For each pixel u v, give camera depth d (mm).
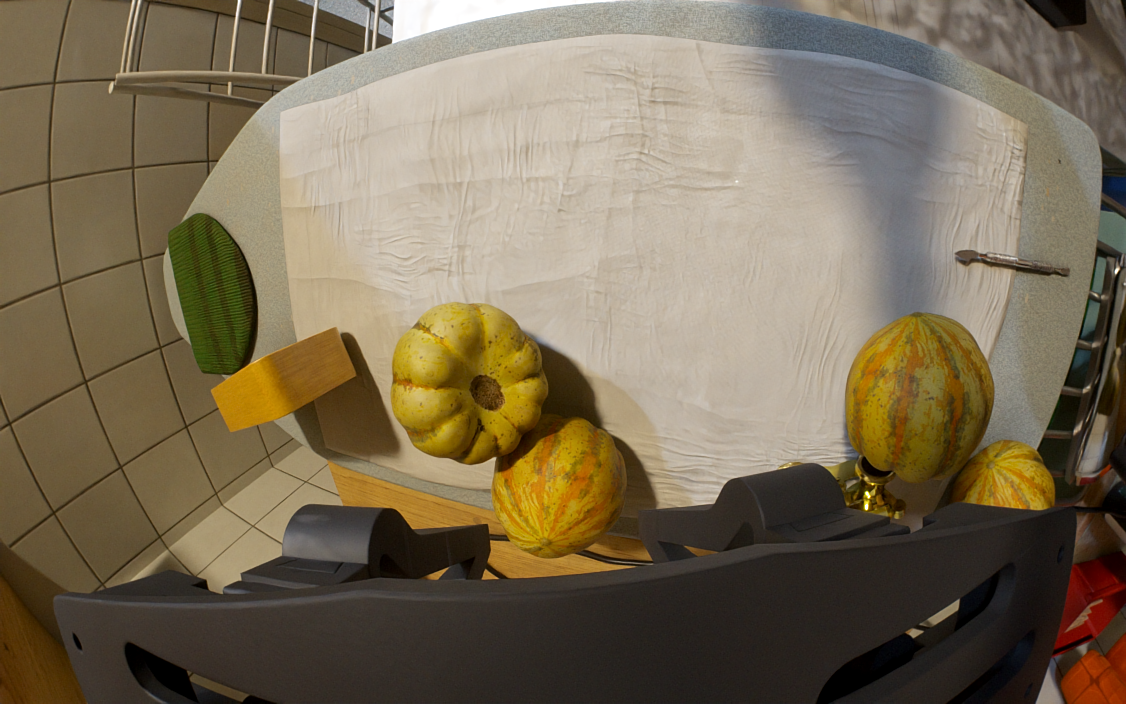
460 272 266
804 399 236
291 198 280
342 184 263
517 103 214
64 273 241
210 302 355
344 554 57
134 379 381
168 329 441
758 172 196
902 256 187
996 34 160
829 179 185
